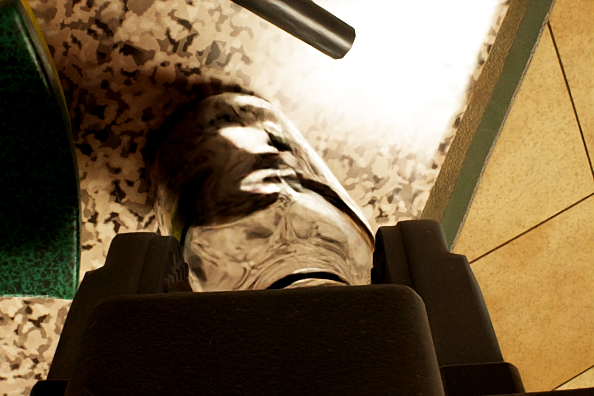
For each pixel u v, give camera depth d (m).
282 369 0.073
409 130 0.242
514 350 1.465
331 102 0.233
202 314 0.080
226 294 0.083
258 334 0.077
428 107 0.241
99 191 0.226
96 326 0.079
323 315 0.079
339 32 0.217
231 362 0.074
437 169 0.249
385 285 0.083
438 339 0.119
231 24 0.218
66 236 0.198
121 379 0.072
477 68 0.240
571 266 1.430
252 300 0.081
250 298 0.082
